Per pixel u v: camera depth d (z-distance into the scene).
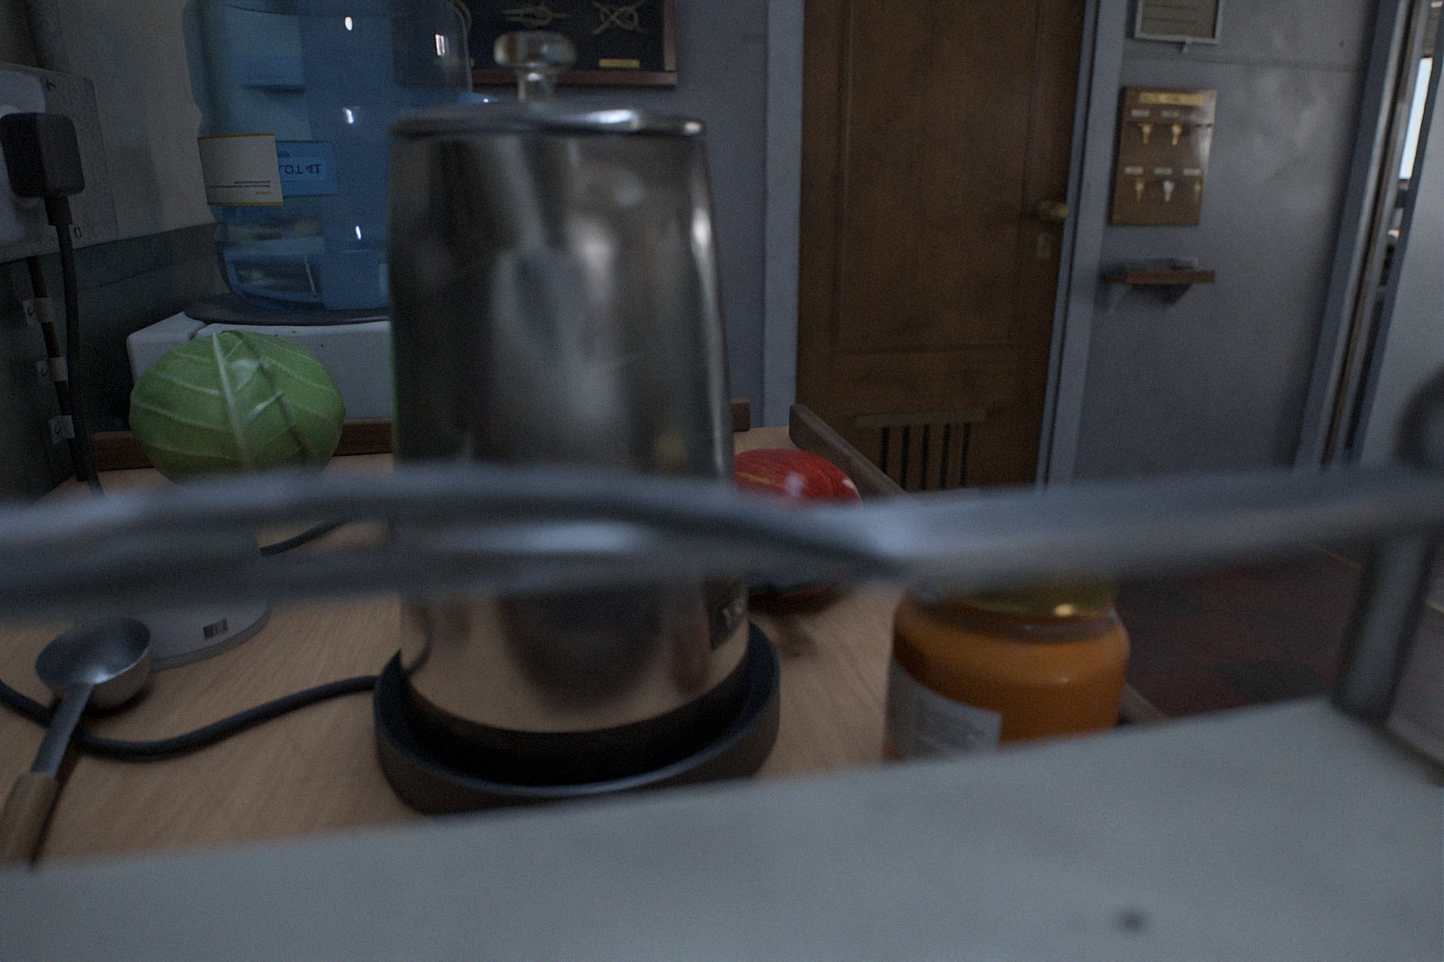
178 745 0.333
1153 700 1.913
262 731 0.353
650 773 0.308
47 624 0.102
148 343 0.688
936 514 0.121
